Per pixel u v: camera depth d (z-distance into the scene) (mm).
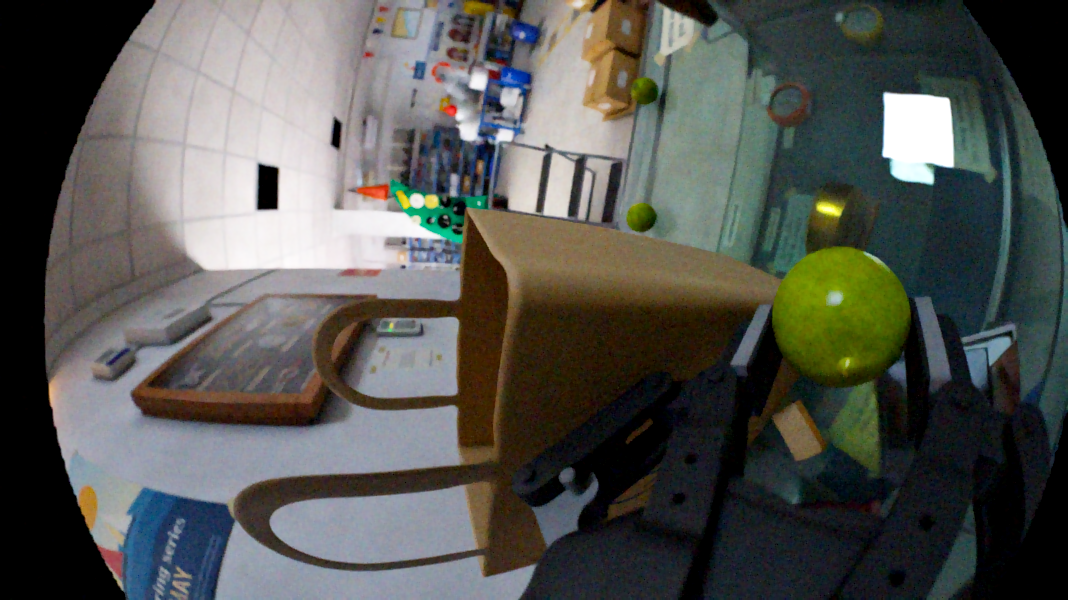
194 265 1212
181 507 185
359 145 5153
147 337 437
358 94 4269
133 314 526
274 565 214
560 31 2862
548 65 3239
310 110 2641
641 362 95
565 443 80
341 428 508
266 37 1193
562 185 2839
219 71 864
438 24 4696
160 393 292
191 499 211
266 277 1368
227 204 1538
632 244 164
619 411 81
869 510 121
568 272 75
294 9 1332
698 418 63
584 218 2428
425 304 191
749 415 73
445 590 279
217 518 218
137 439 203
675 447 54
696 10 216
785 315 66
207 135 1046
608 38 1377
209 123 1018
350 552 286
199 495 228
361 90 4365
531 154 3802
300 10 1437
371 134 5133
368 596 237
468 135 4039
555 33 3017
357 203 5695
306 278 1472
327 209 4018
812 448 178
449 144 5952
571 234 147
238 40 874
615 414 80
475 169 6467
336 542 291
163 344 485
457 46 5132
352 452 460
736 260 259
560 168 2883
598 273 81
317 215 3639
